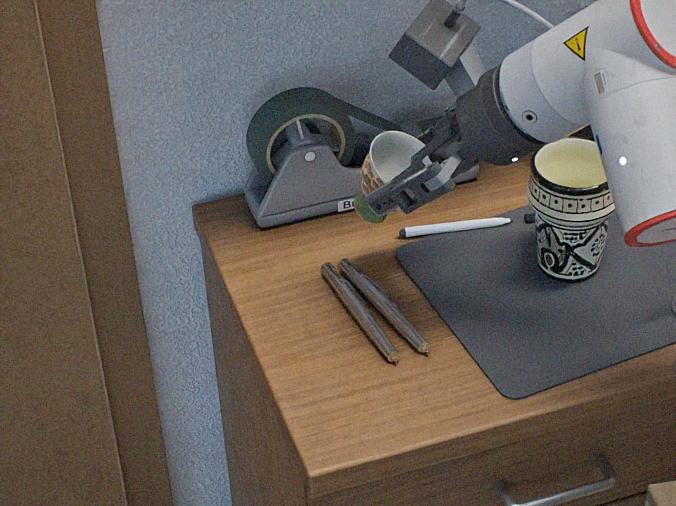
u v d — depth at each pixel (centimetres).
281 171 144.6
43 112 138.0
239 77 146.6
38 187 142.7
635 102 111.0
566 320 136.5
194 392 169.3
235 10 142.1
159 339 163.1
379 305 137.8
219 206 151.8
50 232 146.1
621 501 142.9
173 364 165.8
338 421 128.4
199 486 178.5
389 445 126.0
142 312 158.0
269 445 142.7
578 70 114.7
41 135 139.4
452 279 141.5
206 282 157.7
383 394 130.6
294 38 146.0
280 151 147.6
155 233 154.5
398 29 149.2
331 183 147.3
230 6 141.6
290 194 146.5
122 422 166.3
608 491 141.2
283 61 147.1
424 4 148.4
